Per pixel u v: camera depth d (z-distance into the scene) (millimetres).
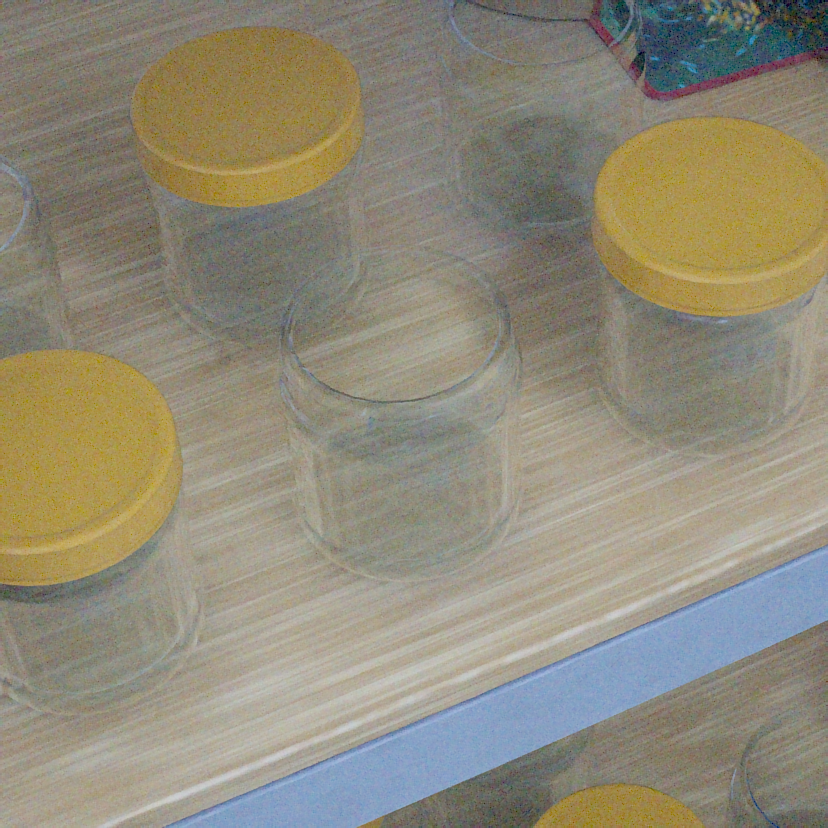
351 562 597
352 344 655
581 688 597
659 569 590
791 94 727
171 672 574
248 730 560
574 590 586
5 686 573
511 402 635
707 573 588
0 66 761
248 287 675
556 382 640
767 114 721
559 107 728
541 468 617
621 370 642
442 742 583
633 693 612
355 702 564
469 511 607
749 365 641
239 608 588
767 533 596
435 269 676
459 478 616
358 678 570
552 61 746
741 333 650
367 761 573
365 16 769
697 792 976
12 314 672
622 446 621
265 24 769
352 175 709
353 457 624
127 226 698
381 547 600
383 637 578
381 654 575
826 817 963
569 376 641
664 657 606
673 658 608
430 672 570
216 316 667
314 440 629
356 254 683
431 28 762
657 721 1004
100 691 571
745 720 1002
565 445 623
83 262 687
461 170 708
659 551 594
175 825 555
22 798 548
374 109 732
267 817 570
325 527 606
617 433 625
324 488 616
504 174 706
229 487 618
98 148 726
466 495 611
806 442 619
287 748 555
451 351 651
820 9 757
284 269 680
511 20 763
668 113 723
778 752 989
